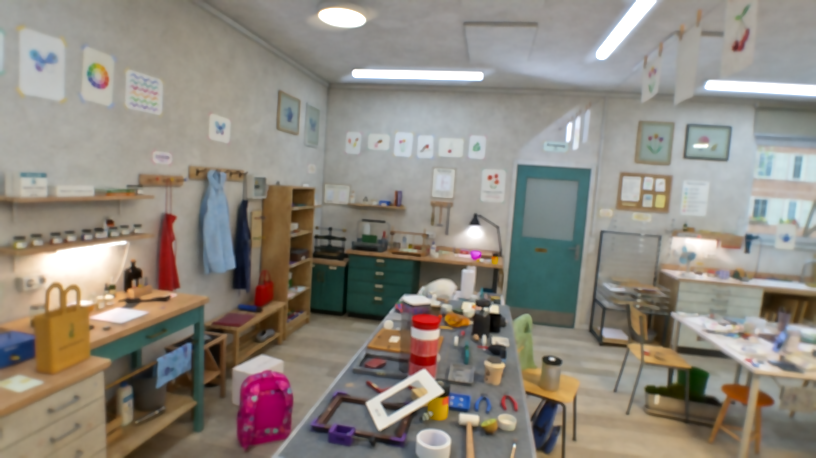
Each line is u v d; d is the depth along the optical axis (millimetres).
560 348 4775
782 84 4182
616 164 5273
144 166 2829
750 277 4867
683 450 2890
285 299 4433
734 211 5062
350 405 1522
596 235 5382
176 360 2497
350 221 5962
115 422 2245
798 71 3789
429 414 1453
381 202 5719
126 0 2552
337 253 5509
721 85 4296
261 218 4364
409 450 1281
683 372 3538
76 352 1736
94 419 1757
